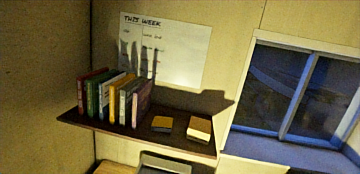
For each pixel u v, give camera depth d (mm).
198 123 554
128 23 648
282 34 594
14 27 380
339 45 580
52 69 516
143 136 496
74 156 698
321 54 758
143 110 582
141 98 530
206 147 499
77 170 734
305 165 740
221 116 719
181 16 621
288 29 590
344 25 563
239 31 613
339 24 564
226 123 726
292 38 594
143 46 667
